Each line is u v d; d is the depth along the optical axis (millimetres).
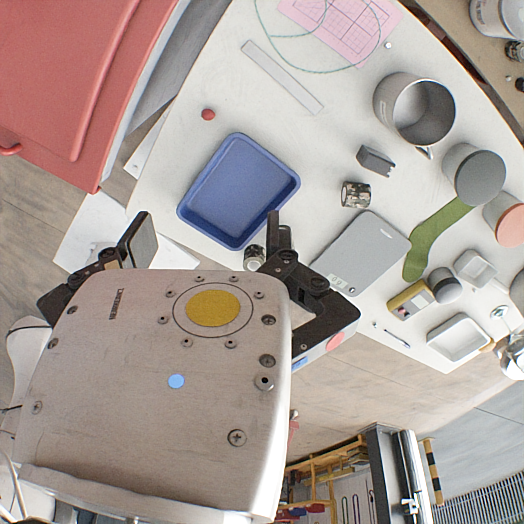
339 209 653
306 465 4101
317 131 547
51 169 496
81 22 320
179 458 69
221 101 514
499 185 499
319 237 702
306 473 4368
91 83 382
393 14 397
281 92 502
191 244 723
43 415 75
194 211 659
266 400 87
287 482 4568
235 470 70
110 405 79
